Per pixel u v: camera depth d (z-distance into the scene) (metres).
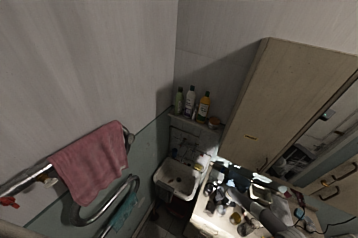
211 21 0.734
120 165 0.626
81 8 0.355
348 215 1.088
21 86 0.302
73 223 0.492
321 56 0.401
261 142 0.650
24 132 0.334
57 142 0.414
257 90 0.526
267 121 0.580
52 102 0.366
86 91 0.443
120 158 0.605
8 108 0.295
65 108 0.402
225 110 1.004
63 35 0.339
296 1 0.575
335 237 1.265
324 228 1.284
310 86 0.452
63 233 0.557
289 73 0.455
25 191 0.380
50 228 0.493
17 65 0.286
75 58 0.381
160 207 1.845
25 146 0.345
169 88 1.027
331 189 0.640
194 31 0.794
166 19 0.703
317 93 0.455
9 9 0.253
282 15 0.615
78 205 0.479
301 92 0.472
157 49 0.720
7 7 0.251
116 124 0.514
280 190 1.237
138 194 1.184
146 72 0.700
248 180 1.194
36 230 0.447
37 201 0.419
